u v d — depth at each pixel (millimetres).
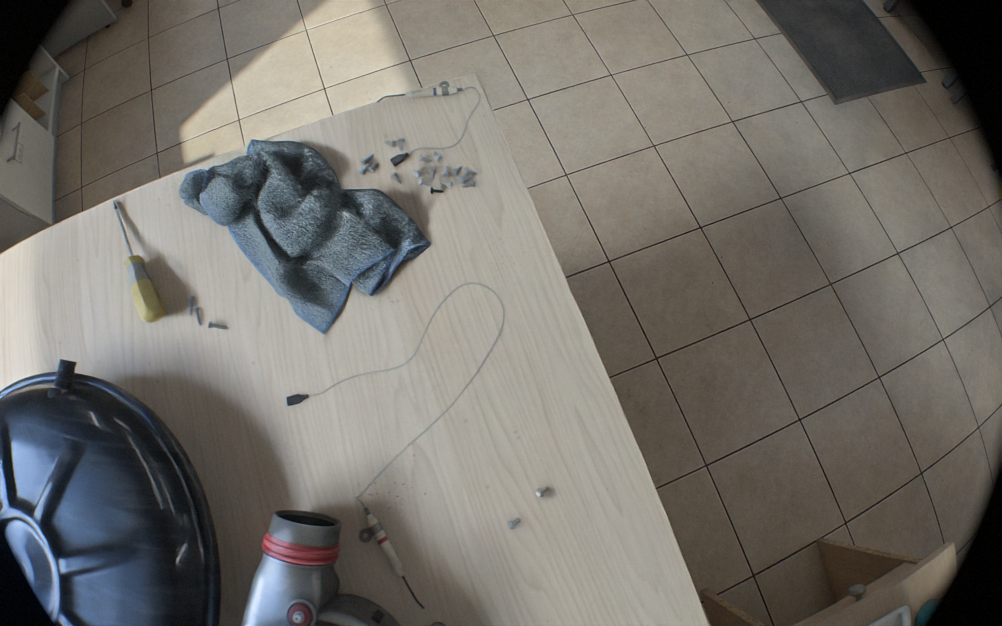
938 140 1416
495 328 463
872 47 1521
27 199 1160
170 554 341
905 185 1360
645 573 402
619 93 1441
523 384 448
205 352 458
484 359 453
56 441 354
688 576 400
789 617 1036
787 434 1157
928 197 1349
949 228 1321
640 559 405
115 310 471
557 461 429
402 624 392
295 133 527
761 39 1515
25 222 1184
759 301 1254
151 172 1381
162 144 1409
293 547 351
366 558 407
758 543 1086
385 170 512
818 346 1219
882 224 1320
